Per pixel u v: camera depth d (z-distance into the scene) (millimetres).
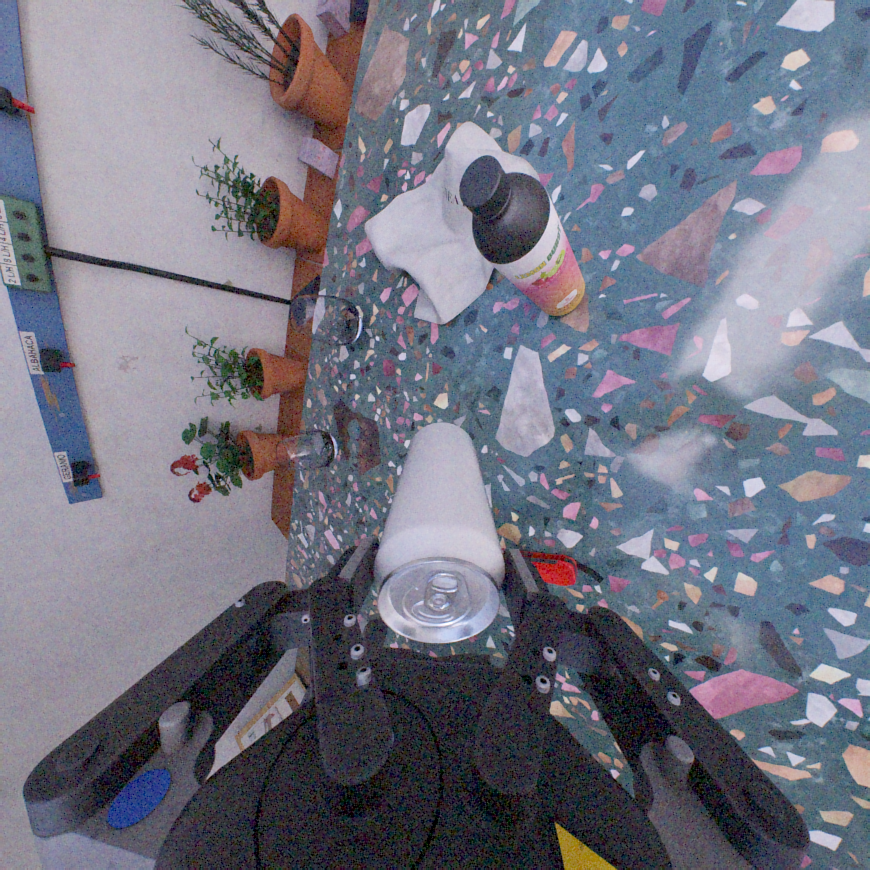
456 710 57
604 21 241
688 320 247
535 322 329
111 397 634
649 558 295
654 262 255
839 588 211
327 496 669
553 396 330
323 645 64
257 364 807
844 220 183
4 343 473
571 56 261
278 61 507
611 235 271
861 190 175
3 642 657
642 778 52
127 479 736
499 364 364
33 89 375
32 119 388
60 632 759
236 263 705
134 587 882
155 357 667
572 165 279
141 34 424
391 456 512
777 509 229
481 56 311
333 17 538
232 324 766
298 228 637
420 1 343
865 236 178
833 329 195
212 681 60
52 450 578
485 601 120
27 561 634
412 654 72
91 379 593
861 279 183
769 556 236
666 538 283
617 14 234
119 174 487
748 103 200
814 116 181
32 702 772
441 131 358
